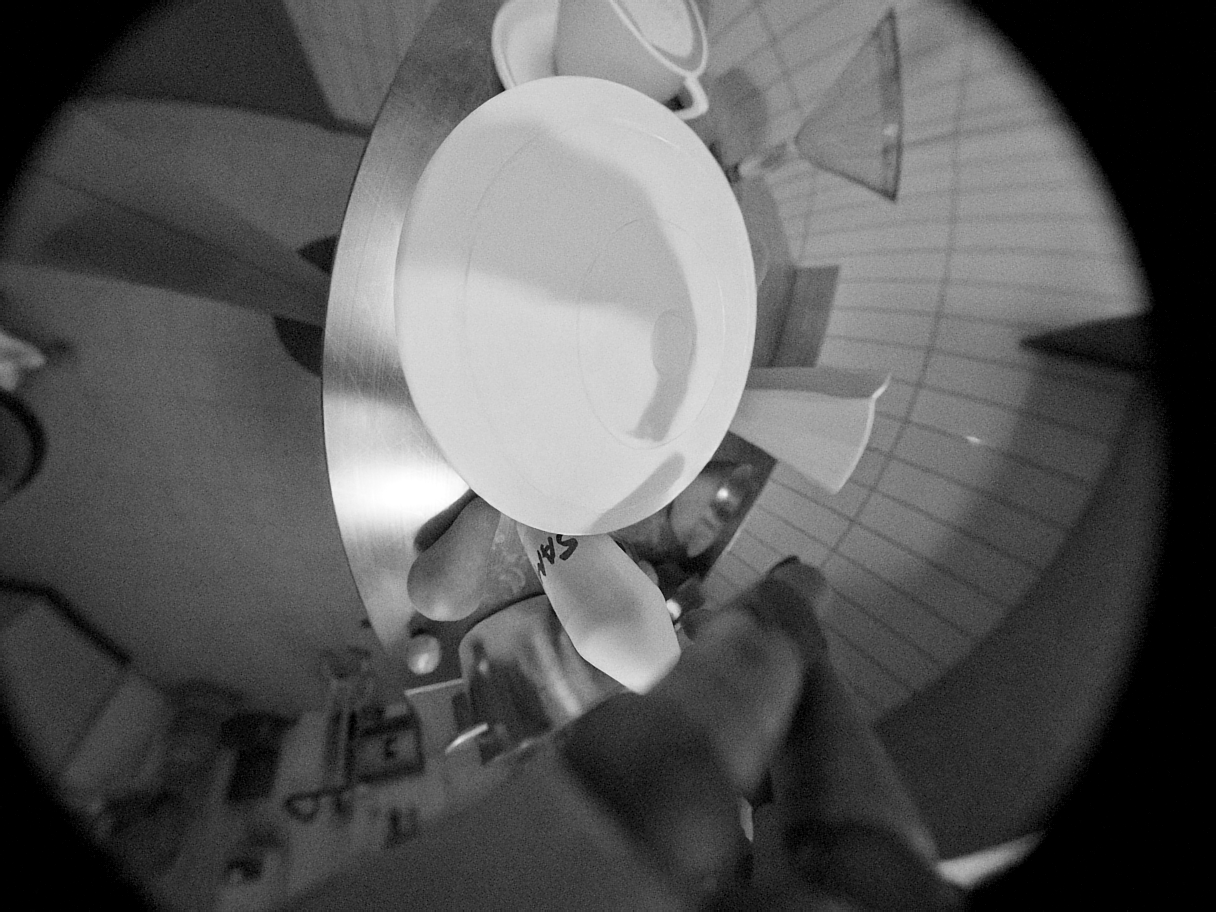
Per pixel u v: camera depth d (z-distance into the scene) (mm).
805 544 307
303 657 952
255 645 733
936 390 136
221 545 538
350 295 89
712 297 114
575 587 129
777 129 172
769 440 194
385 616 188
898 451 188
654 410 129
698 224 87
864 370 114
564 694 173
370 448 130
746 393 207
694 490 312
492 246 59
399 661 228
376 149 57
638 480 150
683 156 64
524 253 65
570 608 123
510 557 235
